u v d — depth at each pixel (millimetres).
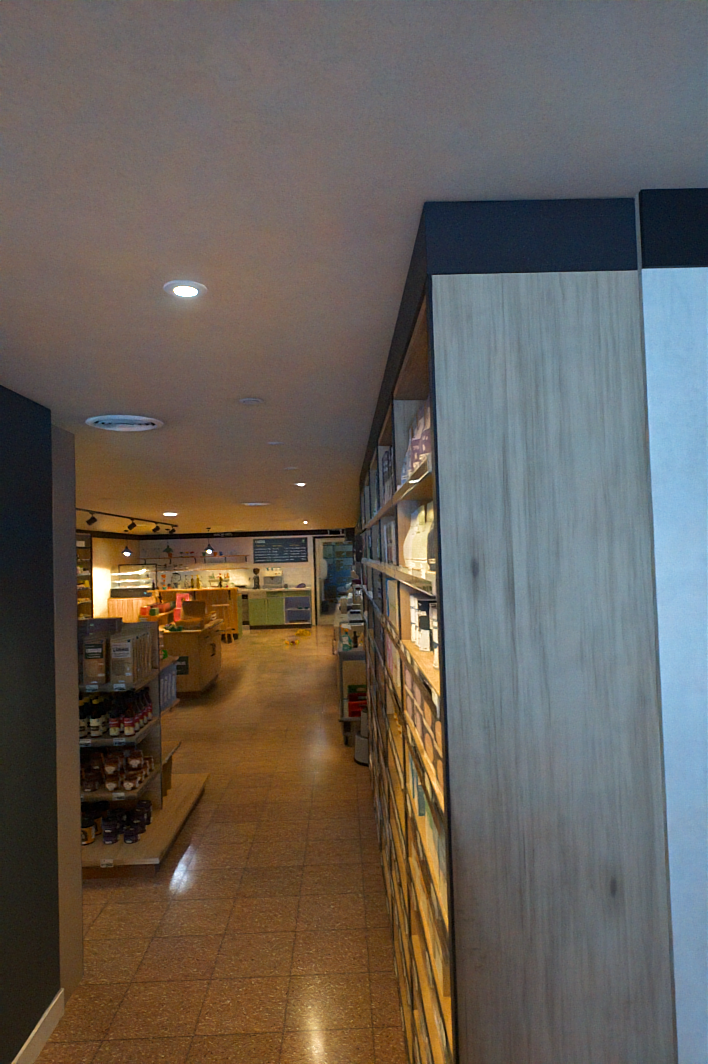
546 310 1119
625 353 1119
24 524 2322
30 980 2265
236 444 3503
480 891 1083
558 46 786
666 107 902
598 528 1108
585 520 1108
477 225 1121
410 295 1364
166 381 2215
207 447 3569
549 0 719
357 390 2420
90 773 3758
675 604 1093
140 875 3537
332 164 1010
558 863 1088
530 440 1111
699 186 1105
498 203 1123
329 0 710
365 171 1031
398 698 2070
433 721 1311
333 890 3333
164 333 1743
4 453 2198
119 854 3565
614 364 1118
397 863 2325
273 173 1029
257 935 2959
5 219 1141
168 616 9399
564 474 1110
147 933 3002
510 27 755
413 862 1852
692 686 1089
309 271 1389
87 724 3808
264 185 1061
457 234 1119
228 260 1326
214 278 1409
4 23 727
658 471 1100
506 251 1120
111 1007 2512
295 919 3079
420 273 1197
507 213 1122
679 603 1093
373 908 3153
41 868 2370
